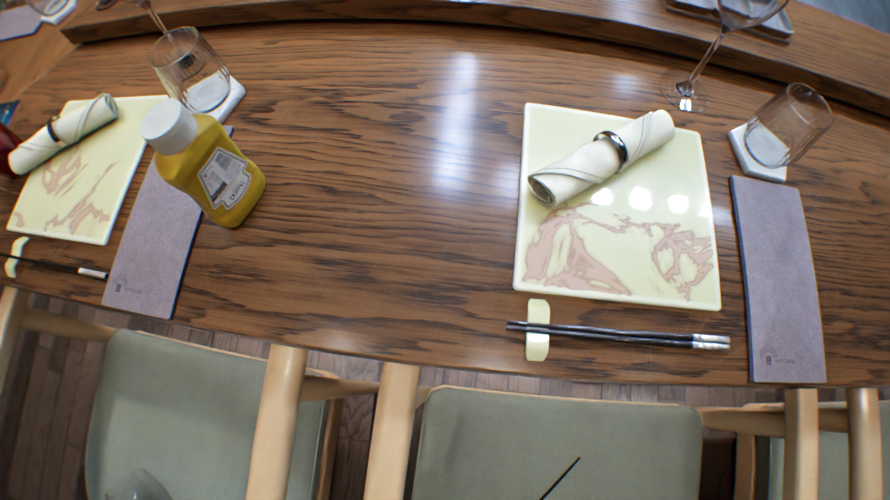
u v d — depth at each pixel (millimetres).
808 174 419
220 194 345
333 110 439
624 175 398
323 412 641
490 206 399
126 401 620
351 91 448
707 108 446
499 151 420
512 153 419
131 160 410
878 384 334
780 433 438
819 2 630
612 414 627
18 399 1015
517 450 608
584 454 604
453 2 441
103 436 596
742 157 412
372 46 472
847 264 380
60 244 389
